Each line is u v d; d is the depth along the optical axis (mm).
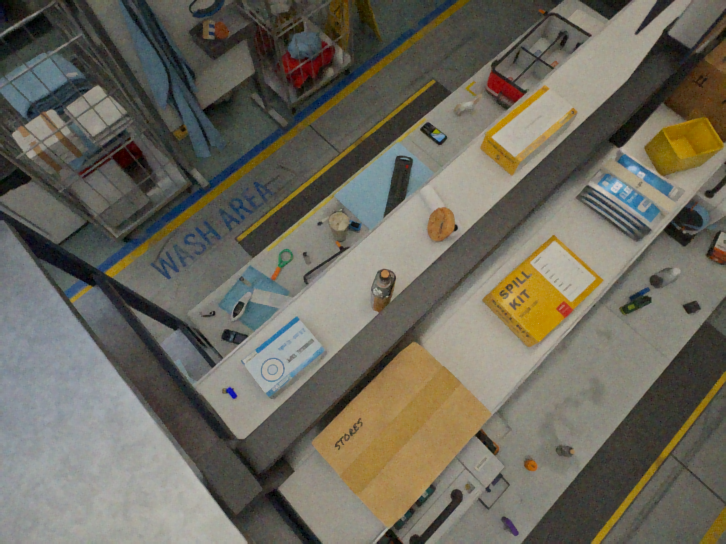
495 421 1726
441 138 2133
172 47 2195
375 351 784
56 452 773
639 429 2555
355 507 982
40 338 839
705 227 1838
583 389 1765
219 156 3187
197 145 2787
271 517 1076
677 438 2536
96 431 784
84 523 737
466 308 1126
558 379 1778
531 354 1087
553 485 1654
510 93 2117
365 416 902
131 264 2925
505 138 1204
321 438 890
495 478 1429
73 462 768
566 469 1671
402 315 804
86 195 2688
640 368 1789
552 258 1093
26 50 3526
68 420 790
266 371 1026
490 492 1627
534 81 2240
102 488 754
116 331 1229
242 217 3027
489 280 1149
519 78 2148
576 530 2393
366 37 3529
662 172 1229
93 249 2963
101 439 779
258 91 3370
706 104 1230
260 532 1066
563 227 1196
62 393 805
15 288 872
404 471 868
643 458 2505
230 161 3172
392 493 856
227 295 1907
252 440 738
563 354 1810
